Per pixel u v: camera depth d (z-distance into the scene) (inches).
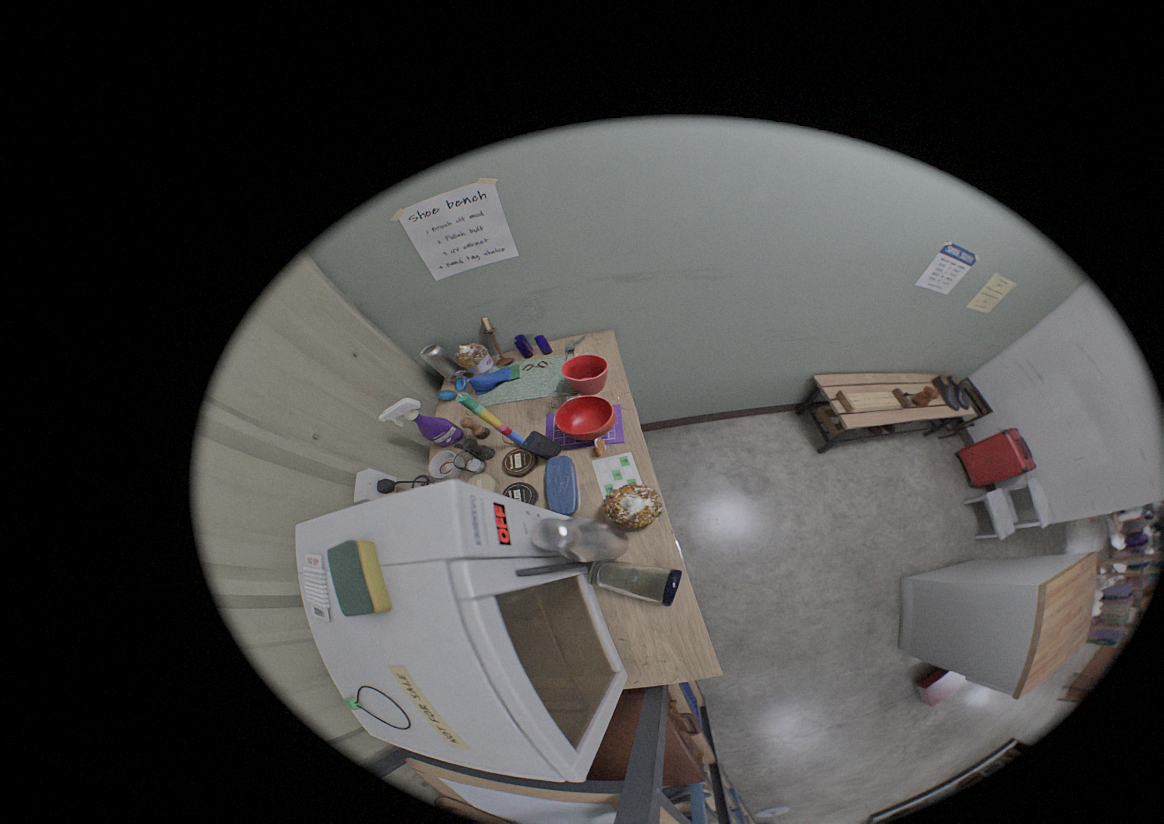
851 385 50.54
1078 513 30.87
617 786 5.93
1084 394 22.89
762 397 58.11
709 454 63.20
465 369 28.80
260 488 6.47
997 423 52.21
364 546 7.41
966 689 40.68
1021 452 43.21
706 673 19.03
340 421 14.43
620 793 5.30
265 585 4.83
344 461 14.28
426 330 20.81
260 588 4.36
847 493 60.78
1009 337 33.66
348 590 6.22
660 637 20.12
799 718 42.84
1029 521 45.02
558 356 28.76
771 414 66.90
